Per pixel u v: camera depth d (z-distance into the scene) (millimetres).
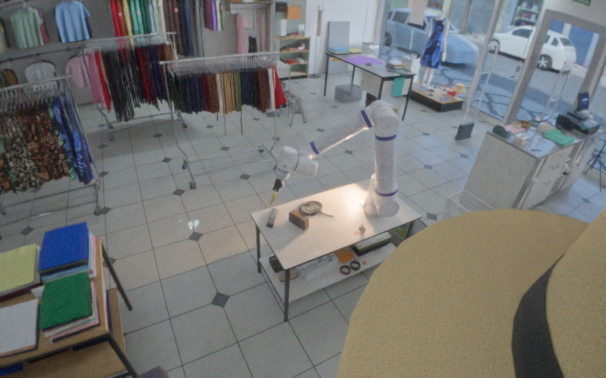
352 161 4377
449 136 5250
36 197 3360
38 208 3211
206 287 2577
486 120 5976
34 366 1634
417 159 4530
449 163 4494
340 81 7380
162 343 2161
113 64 4220
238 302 2482
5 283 1468
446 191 3908
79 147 2822
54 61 5041
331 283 2440
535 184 3131
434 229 281
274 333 2289
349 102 6265
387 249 2762
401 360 180
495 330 191
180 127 4953
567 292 146
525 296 197
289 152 1934
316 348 2214
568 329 135
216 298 2499
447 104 6103
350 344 192
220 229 3140
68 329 1363
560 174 3453
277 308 2460
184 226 3144
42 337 1359
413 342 188
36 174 2707
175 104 3167
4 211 3067
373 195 2267
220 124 5112
